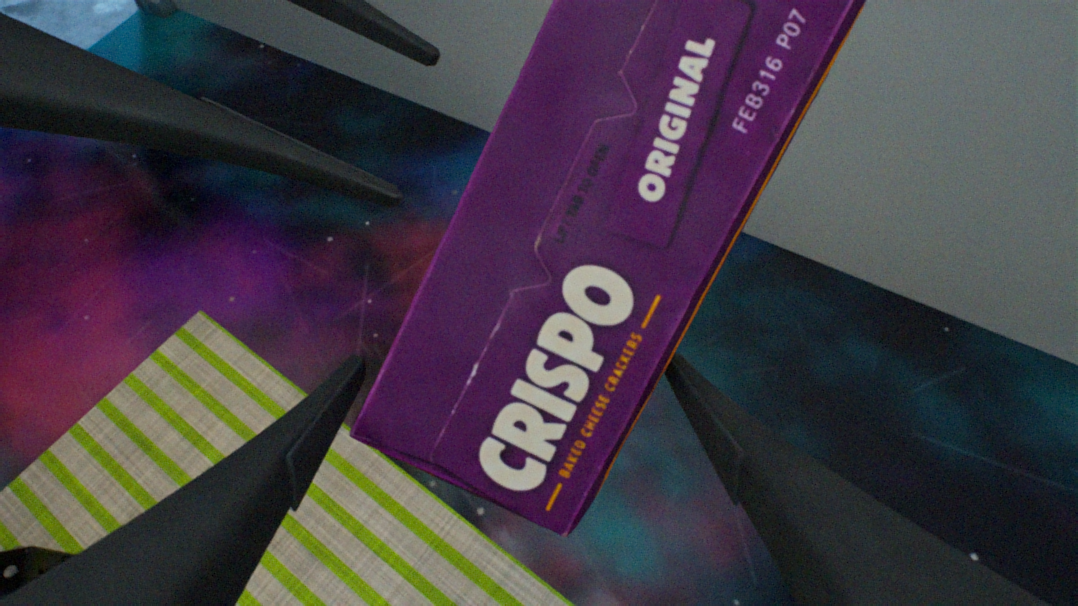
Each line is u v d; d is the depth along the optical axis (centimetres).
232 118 16.8
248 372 65.1
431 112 83.5
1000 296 59.5
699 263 14.1
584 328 14.4
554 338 14.5
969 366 61.8
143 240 75.0
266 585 54.6
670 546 54.8
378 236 73.5
